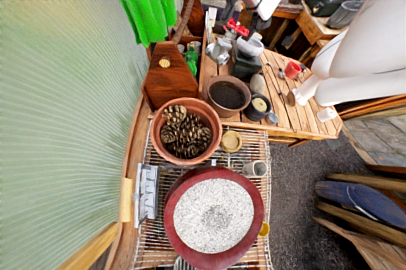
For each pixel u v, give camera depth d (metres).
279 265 0.916
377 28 0.172
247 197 0.301
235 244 0.252
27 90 0.139
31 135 0.142
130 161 0.418
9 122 0.132
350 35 0.189
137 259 0.295
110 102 0.293
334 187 1.044
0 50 0.130
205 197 0.288
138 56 0.396
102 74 0.233
